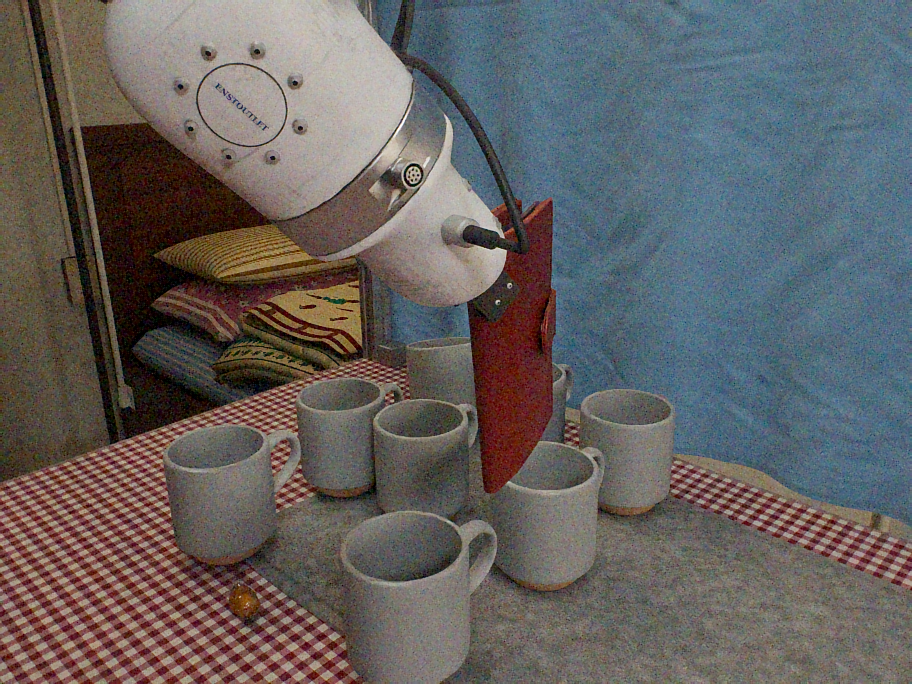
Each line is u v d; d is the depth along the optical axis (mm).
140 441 842
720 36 666
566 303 869
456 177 300
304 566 623
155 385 1996
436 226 291
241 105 245
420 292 317
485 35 845
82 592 605
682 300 748
